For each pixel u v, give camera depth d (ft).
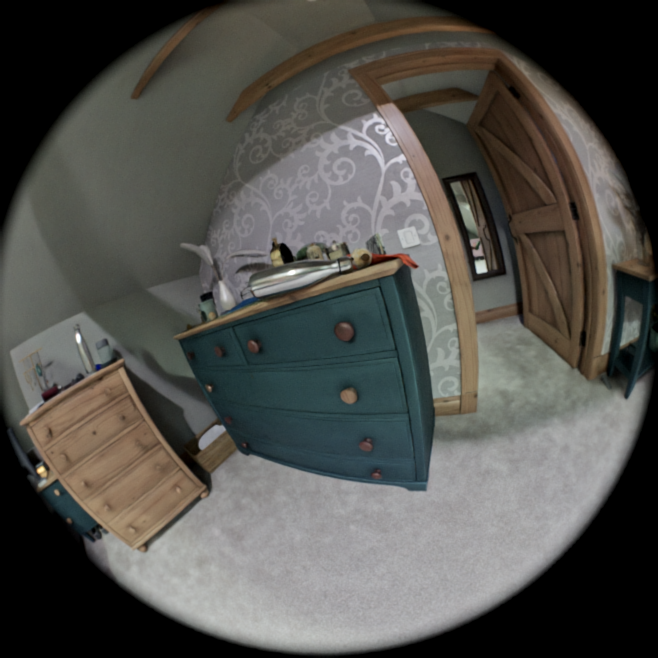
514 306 5.385
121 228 2.395
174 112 1.626
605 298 1.100
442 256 2.644
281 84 2.369
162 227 3.294
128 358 3.180
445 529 1.314
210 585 0.760
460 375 3.045
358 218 2.998
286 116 2.705
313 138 2.737
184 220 3.702
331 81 2.066
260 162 3.303
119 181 1.764
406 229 2.723
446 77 2.026
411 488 2.121
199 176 3.226
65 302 1.763
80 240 1.641
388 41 1.106
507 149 2.282
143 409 2.340
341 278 1.588
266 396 2.645
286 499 2.609
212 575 0.969
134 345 3.369
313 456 2.733
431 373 3.285
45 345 1.312
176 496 2.167
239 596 0.691
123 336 3.154
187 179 3.036
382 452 2.108
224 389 3.162
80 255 1.777
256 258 4.104
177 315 4.498
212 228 4.419
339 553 1.466
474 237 5.436
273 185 3.381
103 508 0.841
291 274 1.598
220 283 4.164
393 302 1.537
